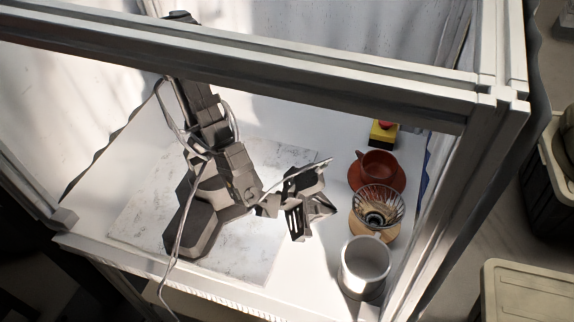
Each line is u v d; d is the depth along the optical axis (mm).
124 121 1136
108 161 1054
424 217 446
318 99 352
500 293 1249
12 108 809
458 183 377
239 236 885
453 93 310
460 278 1672
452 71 329
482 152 349
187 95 653
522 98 314
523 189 1940
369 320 738
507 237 1795
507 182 355
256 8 1025
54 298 1646
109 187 997
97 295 1514
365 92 329
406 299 618
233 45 369
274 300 804
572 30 2742
